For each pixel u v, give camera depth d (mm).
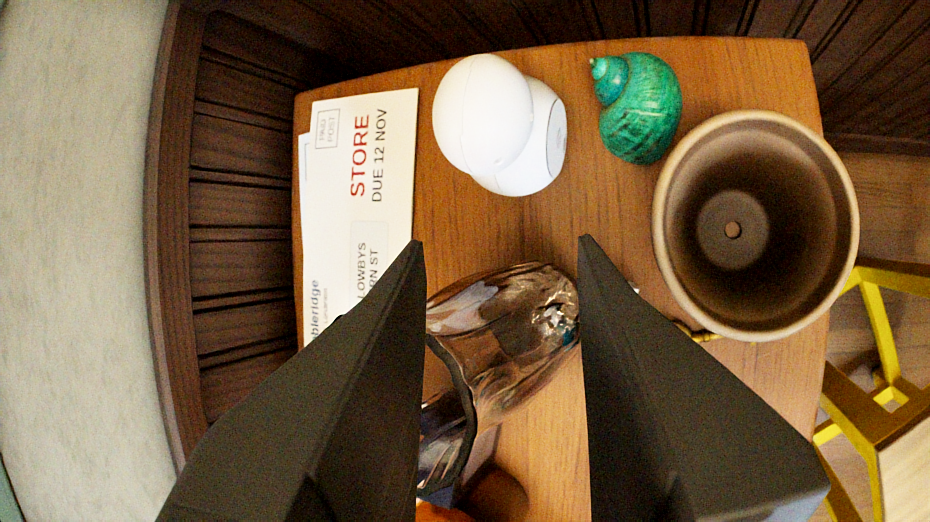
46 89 199
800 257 227
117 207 268
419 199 370
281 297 425
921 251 746
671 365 67
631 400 68
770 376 279
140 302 287
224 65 347
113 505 233
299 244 416
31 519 161
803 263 221
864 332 819
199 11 301
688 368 65
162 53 279
